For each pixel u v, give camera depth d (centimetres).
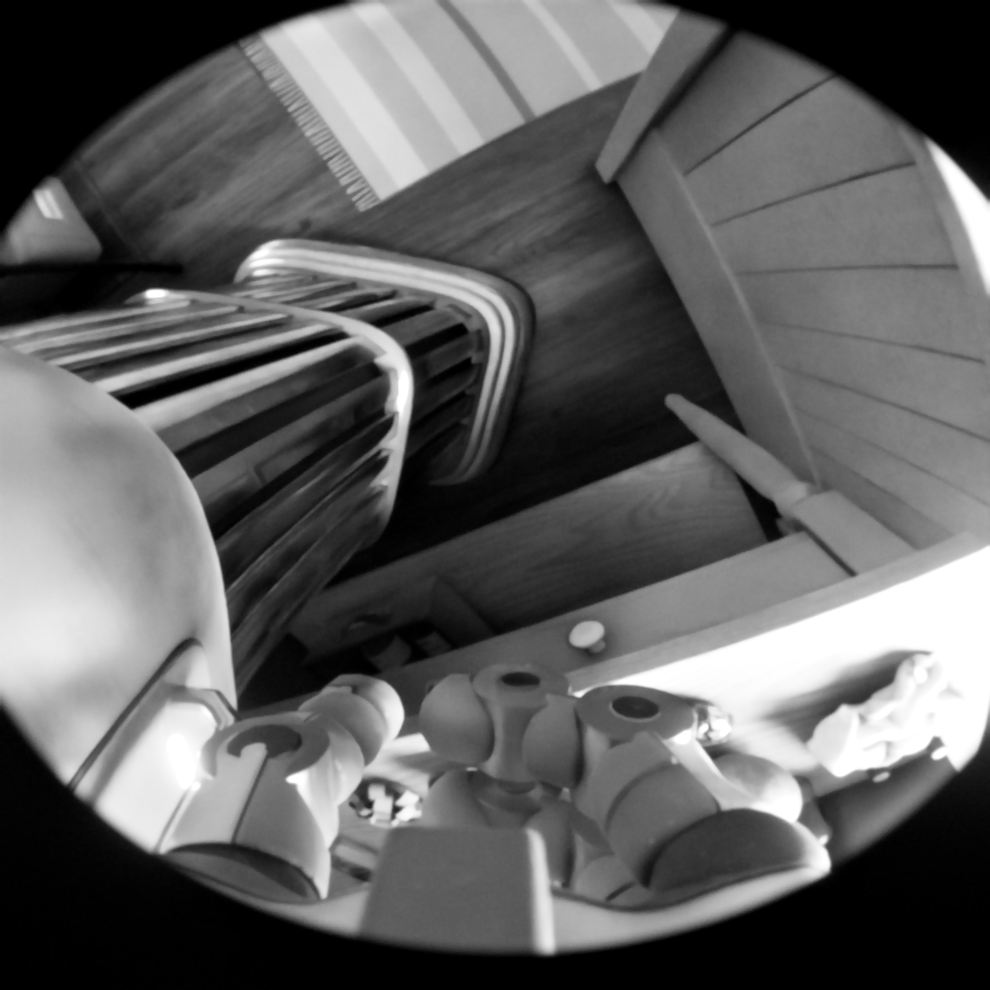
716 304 72.9
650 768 7.4
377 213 87.9
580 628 43.6
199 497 20.5
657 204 69.9
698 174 51.1
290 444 28.3
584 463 108.9
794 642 32.9
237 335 32.9
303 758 9.0
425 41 73.1
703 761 7.9
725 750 38.8
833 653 33.3
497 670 11.1
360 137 81.3
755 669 34.2
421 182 85.1
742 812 6.2
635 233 87.5
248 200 87.2
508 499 113.9
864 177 28.2
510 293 80.9
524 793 10.3
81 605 9.3
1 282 62.2
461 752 9.6
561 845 9.1
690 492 87.1
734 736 37.9
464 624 94.9
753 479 58.2
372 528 51.9
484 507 115.2
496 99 77.7
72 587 9.1
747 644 33.1
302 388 30.8
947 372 31.9
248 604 26.8
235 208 87.9
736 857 5.3
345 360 38.0
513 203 86.2
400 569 97.9
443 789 10.6
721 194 49.2
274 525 27.9
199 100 78.2
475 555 95.5
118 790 9.6
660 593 46.8
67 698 8.5
